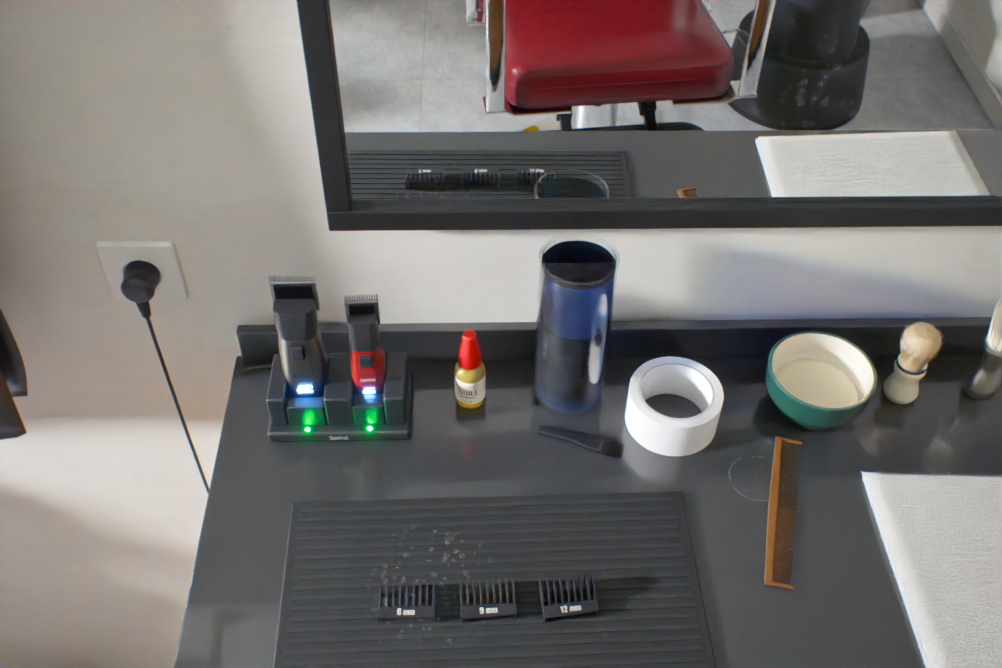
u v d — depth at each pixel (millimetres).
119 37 930
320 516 1052
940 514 1060
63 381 1253
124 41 933
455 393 1156
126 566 1548
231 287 1151
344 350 1189
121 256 1105
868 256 1149
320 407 1097
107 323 1185
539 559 1020
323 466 1101
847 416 1103
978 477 1098
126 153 1019
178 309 1173
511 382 1187
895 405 1173
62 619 1652
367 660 945
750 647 967
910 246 1140
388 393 1096
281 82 968
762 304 1197
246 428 1134
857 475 1105
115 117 990
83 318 1178
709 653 956
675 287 1173
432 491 1081
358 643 957
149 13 914
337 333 1169
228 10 915
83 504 1433
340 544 1029
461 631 967
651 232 1114
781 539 1048
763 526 1058
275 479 1088
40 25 919
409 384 1161
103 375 1247
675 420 1089
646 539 1040
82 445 1341
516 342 1189
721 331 1186
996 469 1113
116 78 960
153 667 1776
